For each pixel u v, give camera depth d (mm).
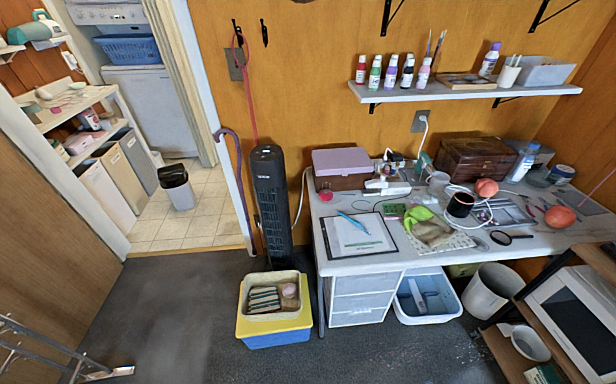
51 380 1108
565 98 1109
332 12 834
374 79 848
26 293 1032
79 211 1344
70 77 1785
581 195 1034
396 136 1181
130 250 1729
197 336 1293
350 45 905
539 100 1131
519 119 1188
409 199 1027
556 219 865
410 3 840
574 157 1090
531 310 958
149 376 1160
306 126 1100
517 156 1012
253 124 1035
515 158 1018
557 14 907
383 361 1199
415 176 1150
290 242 1314
